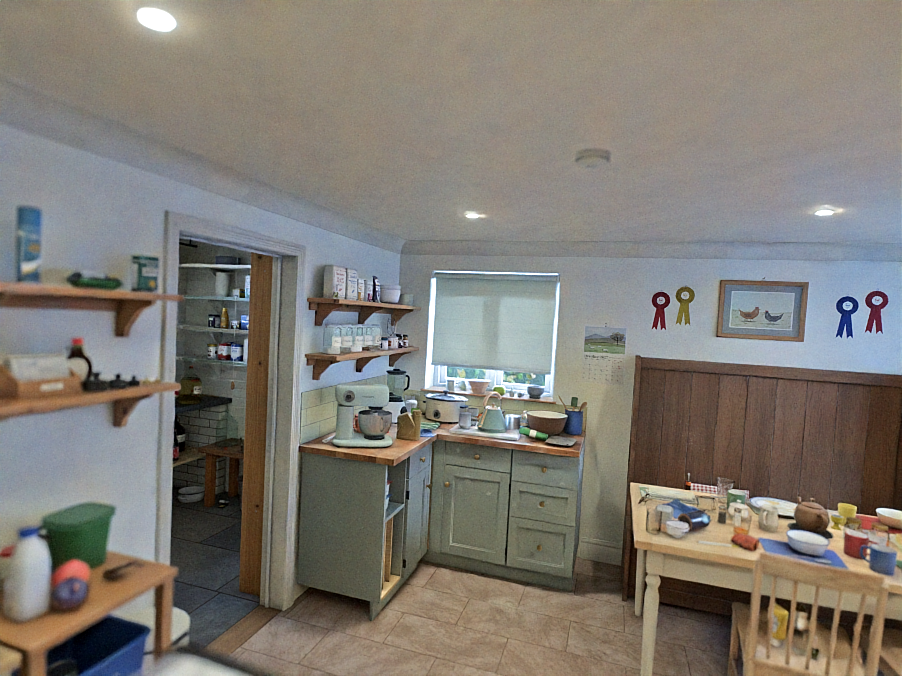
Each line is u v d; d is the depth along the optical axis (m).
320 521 2.936
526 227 3.207
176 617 1.888
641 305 3.604
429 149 1.804
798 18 0.947
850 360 3.238
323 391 3.167
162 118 1.637
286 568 2.904
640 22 0.986
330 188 2.456
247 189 2.393
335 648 2.609
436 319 4.122
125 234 1.848
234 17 1.042
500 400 3.546
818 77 1.159
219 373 4.686
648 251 3.567
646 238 3.375
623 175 1.992
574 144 1.676
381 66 1.216
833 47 1.036
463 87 1.304
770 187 2.050
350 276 3.136
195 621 2.770
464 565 3.492
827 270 3.263
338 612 2.922
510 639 2.758
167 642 1.625
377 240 3.717
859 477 3.185
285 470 2.881
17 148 1.504
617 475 3.682
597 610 3.082
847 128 1.433
